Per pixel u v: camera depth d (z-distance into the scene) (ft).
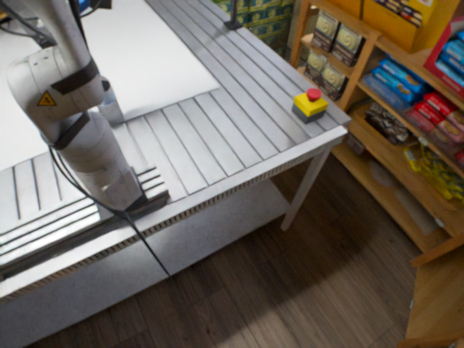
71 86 1.016
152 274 3.779
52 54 0.992
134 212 1.934
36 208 1.964
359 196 5.402
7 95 2.694
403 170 4.235
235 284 4.427
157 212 1.981
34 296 3.529
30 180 2.103
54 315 3.408
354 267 4.596
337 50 4.406
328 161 5.887
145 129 2.428
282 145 2.348
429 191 4.016
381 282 4.443
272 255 4.709
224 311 4.190
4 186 2.065
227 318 4.133
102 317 4.079
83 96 1.073
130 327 4.017
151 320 4.088
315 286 4.419
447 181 3.847
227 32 3.396
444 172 3.830
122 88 2.734
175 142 2.348
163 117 2.571
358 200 5.349
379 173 5.091
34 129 2.409
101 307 3.504
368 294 4.335
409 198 4.783
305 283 4.446
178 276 4.483
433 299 4.103
